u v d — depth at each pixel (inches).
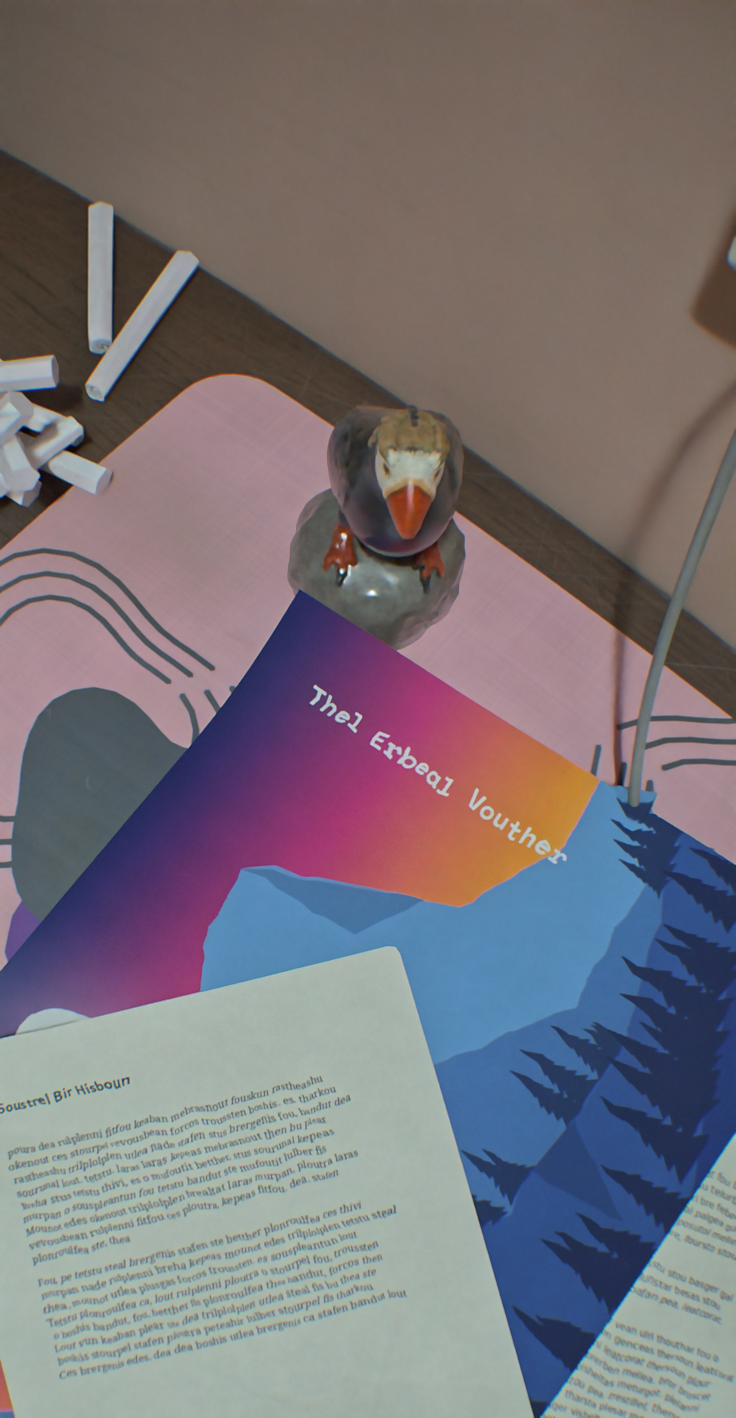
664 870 14.74
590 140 12.01
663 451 15.21
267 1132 14.44
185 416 17.94
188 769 16.01
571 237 13.43
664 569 17.04
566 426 16.24
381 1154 14.38
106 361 17.88
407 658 15.85
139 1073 14.65
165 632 16.69
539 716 16.44
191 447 17.75
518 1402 13.39
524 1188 14.30
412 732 15.99
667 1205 14.19
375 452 13.20
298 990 15.03
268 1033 14.84
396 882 15.55
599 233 13.07
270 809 15.85
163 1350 13.53
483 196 13.88
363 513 13.81
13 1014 14.87
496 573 17.17
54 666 16.48
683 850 14.62
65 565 17.01
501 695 16.52
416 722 15.98
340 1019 14.92
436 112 13.22
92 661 16.52
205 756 16.07
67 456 17.18
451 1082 14.71
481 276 15.08
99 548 17.12
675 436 14.84
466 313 15.87
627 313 13.78
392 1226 14.09
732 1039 14.41
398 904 15.45
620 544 17.35
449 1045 14.87
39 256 19.11
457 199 14.23
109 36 15.84
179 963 15.14
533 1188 14.30
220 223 18.00
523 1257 14.01
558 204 13.15
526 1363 13.58
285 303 18.56
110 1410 13.27
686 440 14.74
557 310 14.60
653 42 10.26
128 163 18.27
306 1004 14.97
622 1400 13.47
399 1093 14.63
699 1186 14.21
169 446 17.74
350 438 14.04
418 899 15.47
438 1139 14.46
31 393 18.09
